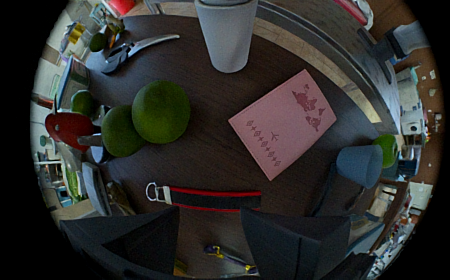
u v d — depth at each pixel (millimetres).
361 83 180
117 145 90
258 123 147
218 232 142
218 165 154
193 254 133
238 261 126
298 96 153
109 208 125
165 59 167
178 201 140
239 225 145
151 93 89
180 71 165
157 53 168
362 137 164
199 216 144
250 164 155
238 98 163
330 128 163
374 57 158
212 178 152
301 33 188
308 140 147
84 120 86
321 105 153
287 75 168
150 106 86
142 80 162
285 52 173
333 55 184
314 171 156
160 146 153
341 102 168
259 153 144
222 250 137
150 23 177
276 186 152
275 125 148
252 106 151
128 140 101
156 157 151
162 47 169
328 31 151
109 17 97
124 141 96
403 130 922
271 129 147
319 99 153
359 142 162
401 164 420
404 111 766
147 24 177
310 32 172
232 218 146
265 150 145
